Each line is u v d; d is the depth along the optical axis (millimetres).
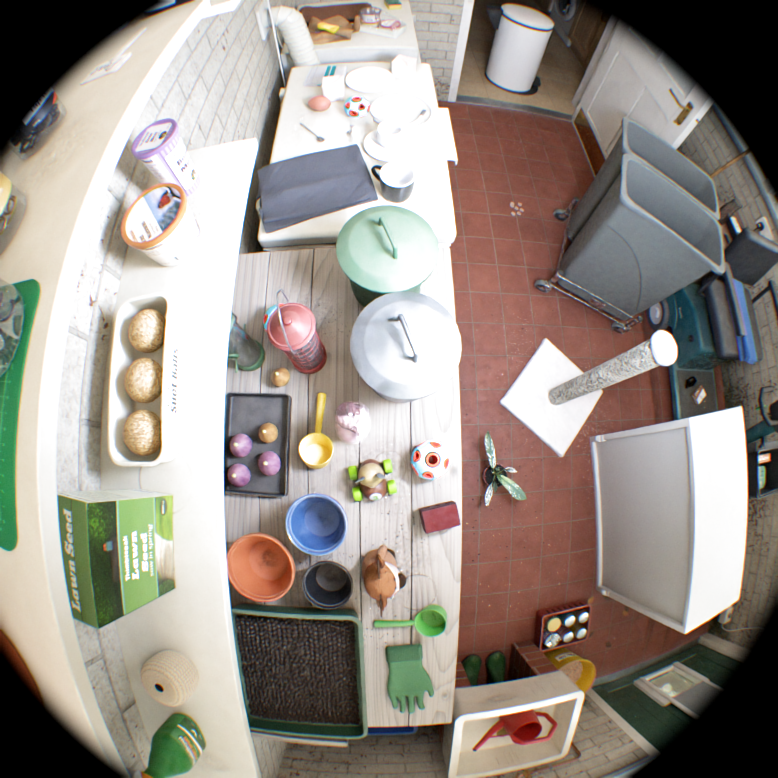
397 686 808
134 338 461
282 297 966
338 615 769
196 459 493
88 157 208
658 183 1078
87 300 453
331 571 865
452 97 2055
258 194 1053
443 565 873
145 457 490
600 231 1277
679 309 1633
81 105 223
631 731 994
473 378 1829
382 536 884
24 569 165
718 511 982
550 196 1981
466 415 1806
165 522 460
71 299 207
